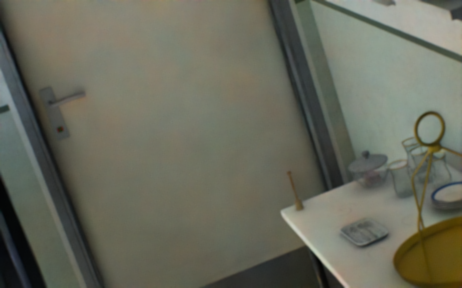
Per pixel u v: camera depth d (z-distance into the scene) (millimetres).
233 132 3856
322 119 3830
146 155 3804
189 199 3879
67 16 3626
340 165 3894
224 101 3821
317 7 3653
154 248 3894
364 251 2580
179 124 3804
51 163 3647
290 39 3733
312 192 3980
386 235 2608
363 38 3280
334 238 2697
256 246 3982
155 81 3747
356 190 2928
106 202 3812
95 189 3791
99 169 3777
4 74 3541
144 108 3761
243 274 3996
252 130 3870
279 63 3833
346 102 3744
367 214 2766
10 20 3587
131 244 3870
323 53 3778
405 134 3229
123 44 3691
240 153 3881
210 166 3867
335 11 3463
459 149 2828
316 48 3768
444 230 2545
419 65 2887
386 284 2400
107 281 3883
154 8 3685
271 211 3962
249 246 3975
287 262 4024
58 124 3702
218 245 3947
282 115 3882
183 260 3930
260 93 3844
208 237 3930
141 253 3887
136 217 3850
